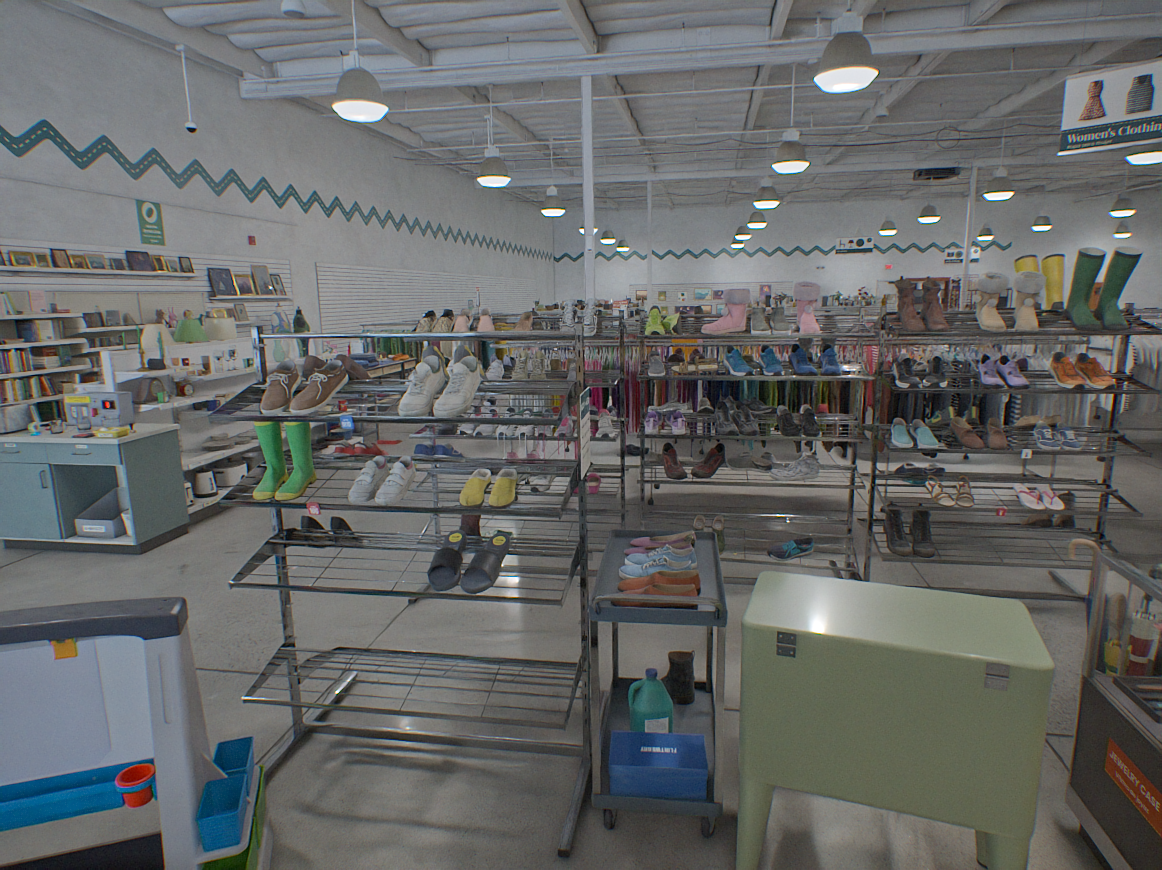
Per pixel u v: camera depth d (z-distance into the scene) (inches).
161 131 372.48
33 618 73.57
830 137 635.69
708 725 108.15
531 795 102.38
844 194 1186.17
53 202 311.67
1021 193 1133.39
